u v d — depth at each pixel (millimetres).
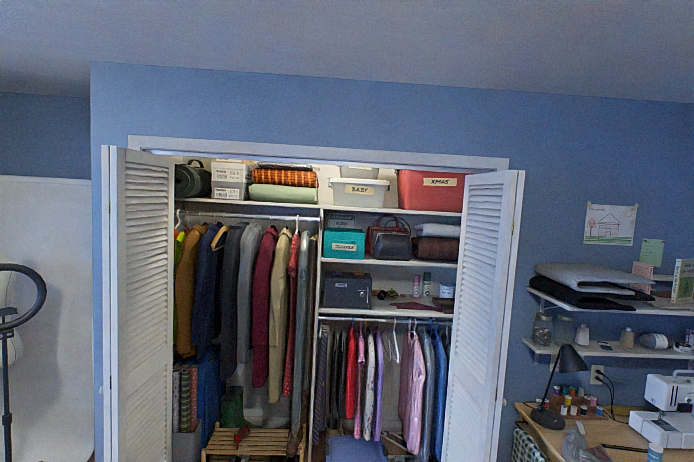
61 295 2417
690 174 1928
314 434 2380
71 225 2387
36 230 2380
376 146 1847
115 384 1520
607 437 1730
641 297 1575
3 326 1569
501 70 1581
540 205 1912
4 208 2361
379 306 2399
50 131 2536
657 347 1889
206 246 2108
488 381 1608
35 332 2425
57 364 2443
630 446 1673
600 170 1906
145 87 1775
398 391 2826
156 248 1788
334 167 2639
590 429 1786
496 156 1877
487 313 1673
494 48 1362
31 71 1984
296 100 1810
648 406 2028
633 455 1613
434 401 2350
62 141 2545
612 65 1459
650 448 1528
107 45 1547
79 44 1554
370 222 2689
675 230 1955
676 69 1463
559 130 1877
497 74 1632
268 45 1452
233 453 2202
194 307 2080
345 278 2291
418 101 1834
